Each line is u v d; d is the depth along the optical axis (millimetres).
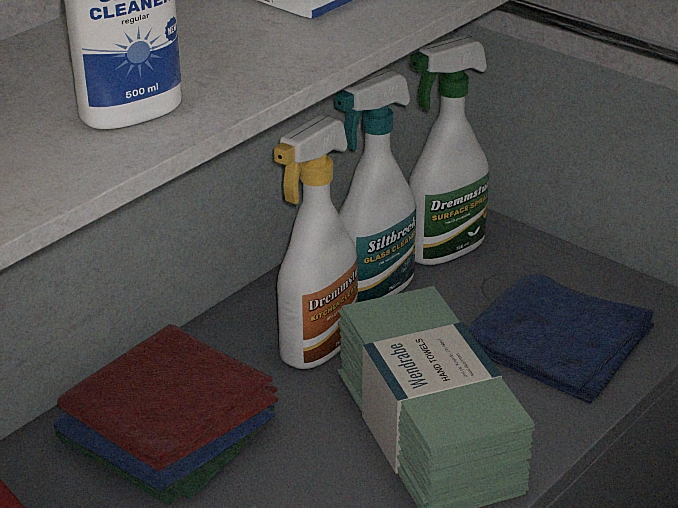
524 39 1608
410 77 1641
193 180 1397
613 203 1626
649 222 1602
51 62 1080
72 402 1280
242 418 1266
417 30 1130
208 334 1454
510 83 1651
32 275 1268
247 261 1522
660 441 1459
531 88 1633
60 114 1005
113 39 943
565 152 1641
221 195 1442
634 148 1570
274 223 1535
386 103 1384
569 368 1385
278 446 1303
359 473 1271
